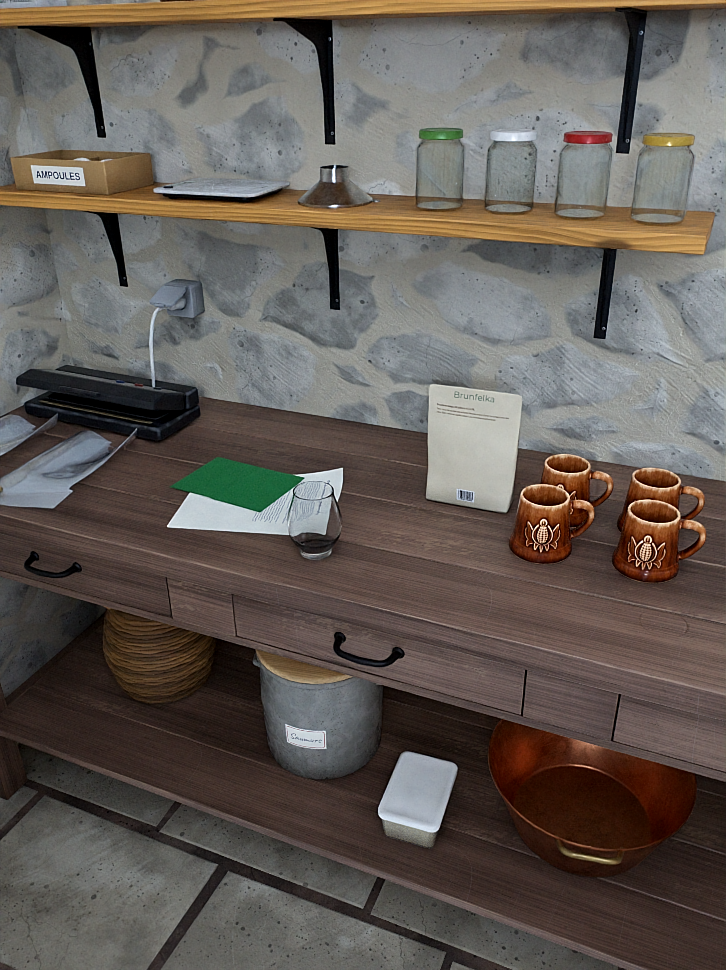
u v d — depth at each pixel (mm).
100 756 1800
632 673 1094
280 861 1842
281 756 1739
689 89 1312
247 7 1328
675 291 1451
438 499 1495
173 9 1378
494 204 1465
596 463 1631
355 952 1653
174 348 1949
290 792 1705
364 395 1797
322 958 1643
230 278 1804
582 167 1424
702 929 1430
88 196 1613
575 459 1440
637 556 1259
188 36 1605
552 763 1748
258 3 1318
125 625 1833
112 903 1756
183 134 1700
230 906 1746
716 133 1324
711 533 1394
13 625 2069
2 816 1960
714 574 1287
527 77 1398
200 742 1833
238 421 1840
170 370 1983
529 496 1352
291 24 1380
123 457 1687
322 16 1299
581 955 1643
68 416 1818
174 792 1710
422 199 1523
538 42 1369
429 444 1475
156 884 1794
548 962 1631
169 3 1376
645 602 1226
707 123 1323
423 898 1757
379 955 1647
